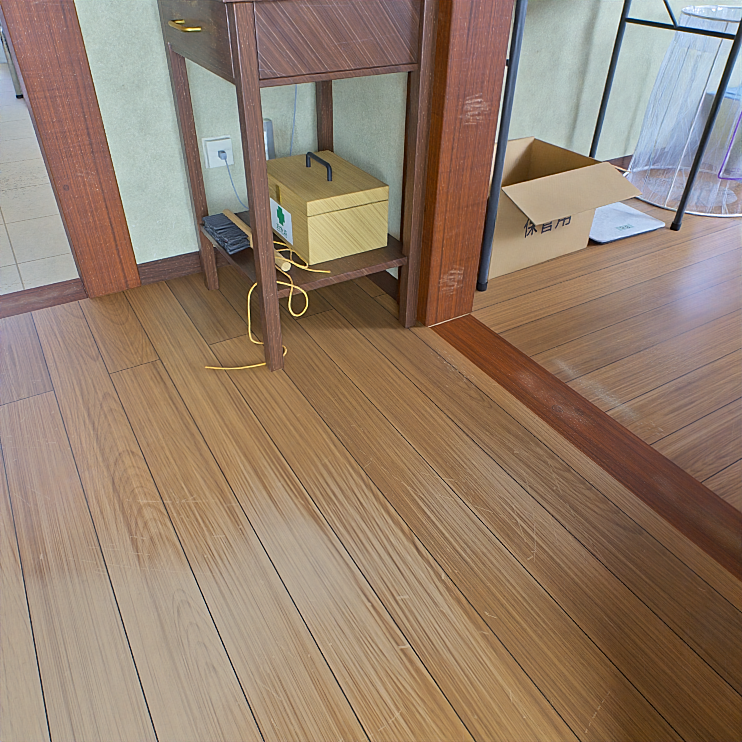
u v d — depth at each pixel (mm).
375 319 1430
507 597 853
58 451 1069
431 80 1093
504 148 1331
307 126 1548
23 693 739
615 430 1133
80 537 924
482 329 1402
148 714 722
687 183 1779
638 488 1019
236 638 799
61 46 1191
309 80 989
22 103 2950
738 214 1949
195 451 1073
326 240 1248
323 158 1390
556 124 1986
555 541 930
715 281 1604
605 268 1654
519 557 906
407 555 906
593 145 2020
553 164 1759
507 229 1530
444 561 899
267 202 1053
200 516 959
